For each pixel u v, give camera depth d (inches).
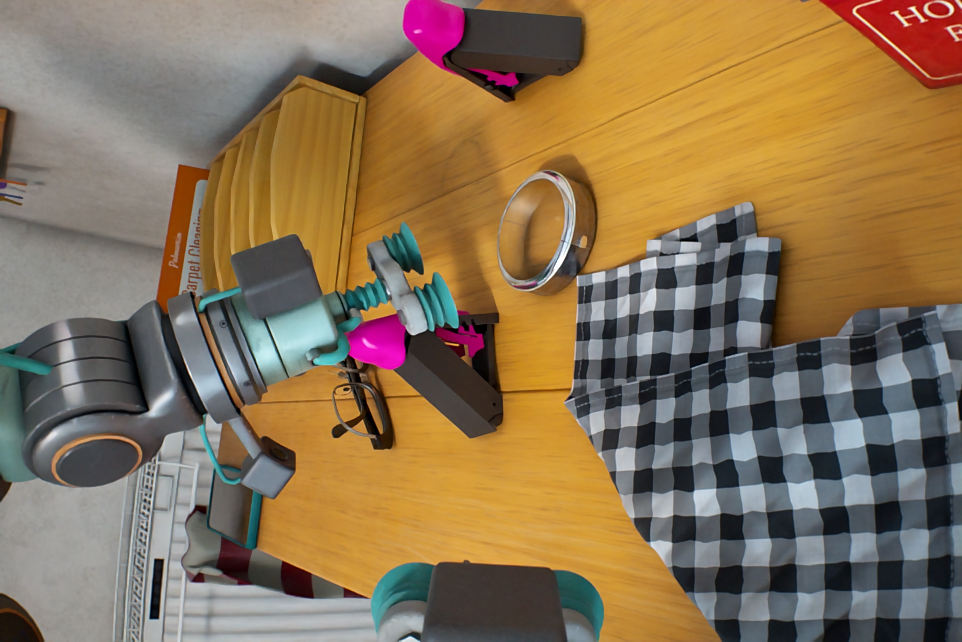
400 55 27.63
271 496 16.92
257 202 28.01
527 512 16.64
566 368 16.42
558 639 6.31
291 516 27.38
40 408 13.18
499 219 19.63
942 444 9.64
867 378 10.43
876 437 10.40
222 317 14.46
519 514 16.86
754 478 11.59
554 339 16.92
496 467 17.85
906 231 10.75
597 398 14.77
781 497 11.23
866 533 10.32
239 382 14.53
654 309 14.18
